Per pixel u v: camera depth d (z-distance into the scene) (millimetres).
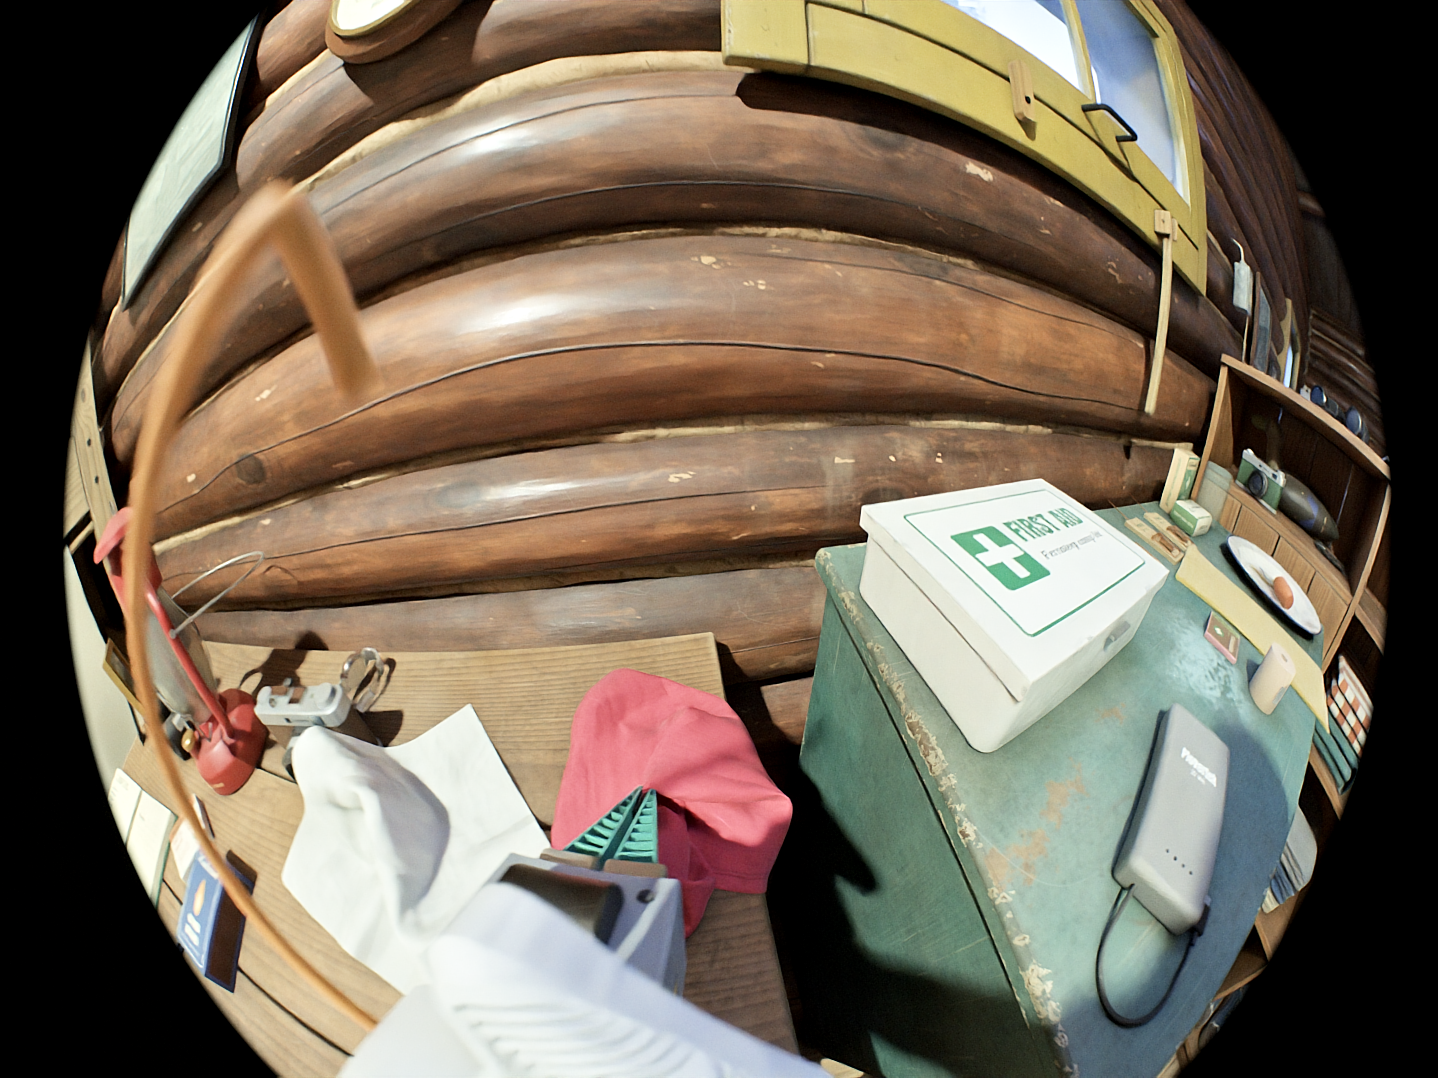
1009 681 154
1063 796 146
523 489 347
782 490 378
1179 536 334
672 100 209
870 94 228
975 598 189
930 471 398
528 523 350
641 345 292
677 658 376
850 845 327
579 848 153
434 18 102
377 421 275
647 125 216
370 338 246
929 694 220
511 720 307
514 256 278
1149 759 140
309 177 160
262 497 284
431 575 364
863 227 308
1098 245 282
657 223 291
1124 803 127
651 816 191
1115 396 387
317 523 309
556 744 293
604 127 211
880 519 259
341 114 129
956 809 160
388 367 254
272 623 358
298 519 306
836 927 356
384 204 188
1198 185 185
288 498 309
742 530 387
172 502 193
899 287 309
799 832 522
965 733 187
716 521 378
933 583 208
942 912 171
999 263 336
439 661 354
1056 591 187
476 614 413
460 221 228
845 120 227
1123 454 468
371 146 175
